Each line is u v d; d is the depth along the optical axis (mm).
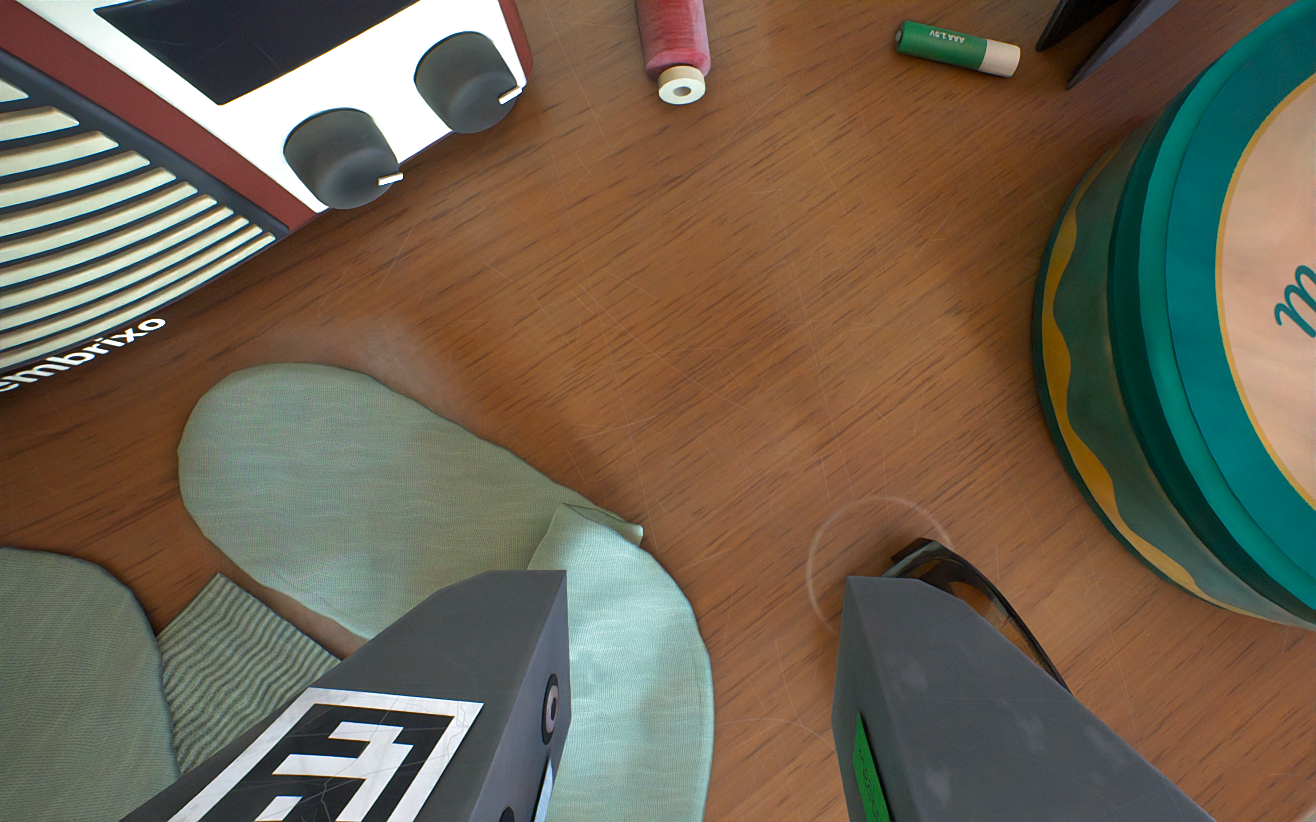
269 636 204
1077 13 245
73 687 198
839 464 233
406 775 63
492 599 89
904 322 241
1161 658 240
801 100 245
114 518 206
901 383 239
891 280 242
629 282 231
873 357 239
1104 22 263
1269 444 181
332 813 59
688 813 214
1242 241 186
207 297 215
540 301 227
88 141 149
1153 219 186
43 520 204
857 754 86
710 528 226
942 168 249
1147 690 238
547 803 87
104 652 200
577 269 229
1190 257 184
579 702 206
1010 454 241
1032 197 252
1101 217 212
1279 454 181
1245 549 181
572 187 232
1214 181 187
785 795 220
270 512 208
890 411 237
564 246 230
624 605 211
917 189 247
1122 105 260
